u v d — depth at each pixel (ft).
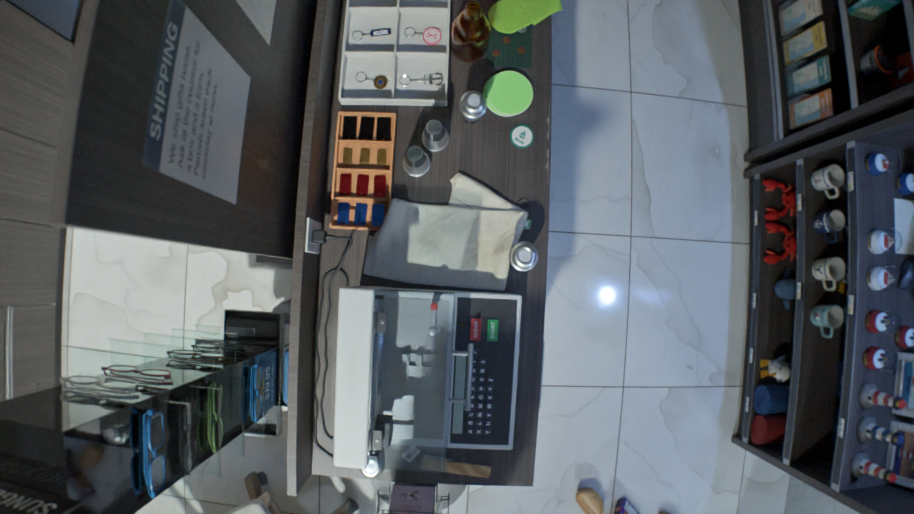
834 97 6.000
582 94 6.990
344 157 3.949
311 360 3.829
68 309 6.863
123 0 1.469
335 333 3.912
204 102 2.165
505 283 3.840
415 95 3.976
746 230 6.907
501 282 3.820
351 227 3.875
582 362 6.830
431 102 3.899
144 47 1.639
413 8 3.922
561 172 6.941
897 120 3.984
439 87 3.978
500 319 3.677
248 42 2.590
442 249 3.885
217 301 6.868
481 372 3.650
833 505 6.716
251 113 2.747
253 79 2.724
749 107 6.913
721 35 7.037
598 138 6.962
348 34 3.997
